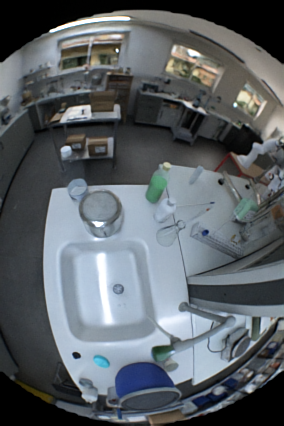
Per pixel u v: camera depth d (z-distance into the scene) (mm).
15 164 1454
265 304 172
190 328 474
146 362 351
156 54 1214
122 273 732
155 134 2638
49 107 2011
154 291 539
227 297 319
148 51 1128
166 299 532
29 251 1203
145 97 1995
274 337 804
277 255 259
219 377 625
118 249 769
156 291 540
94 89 1637
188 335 454
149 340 425
